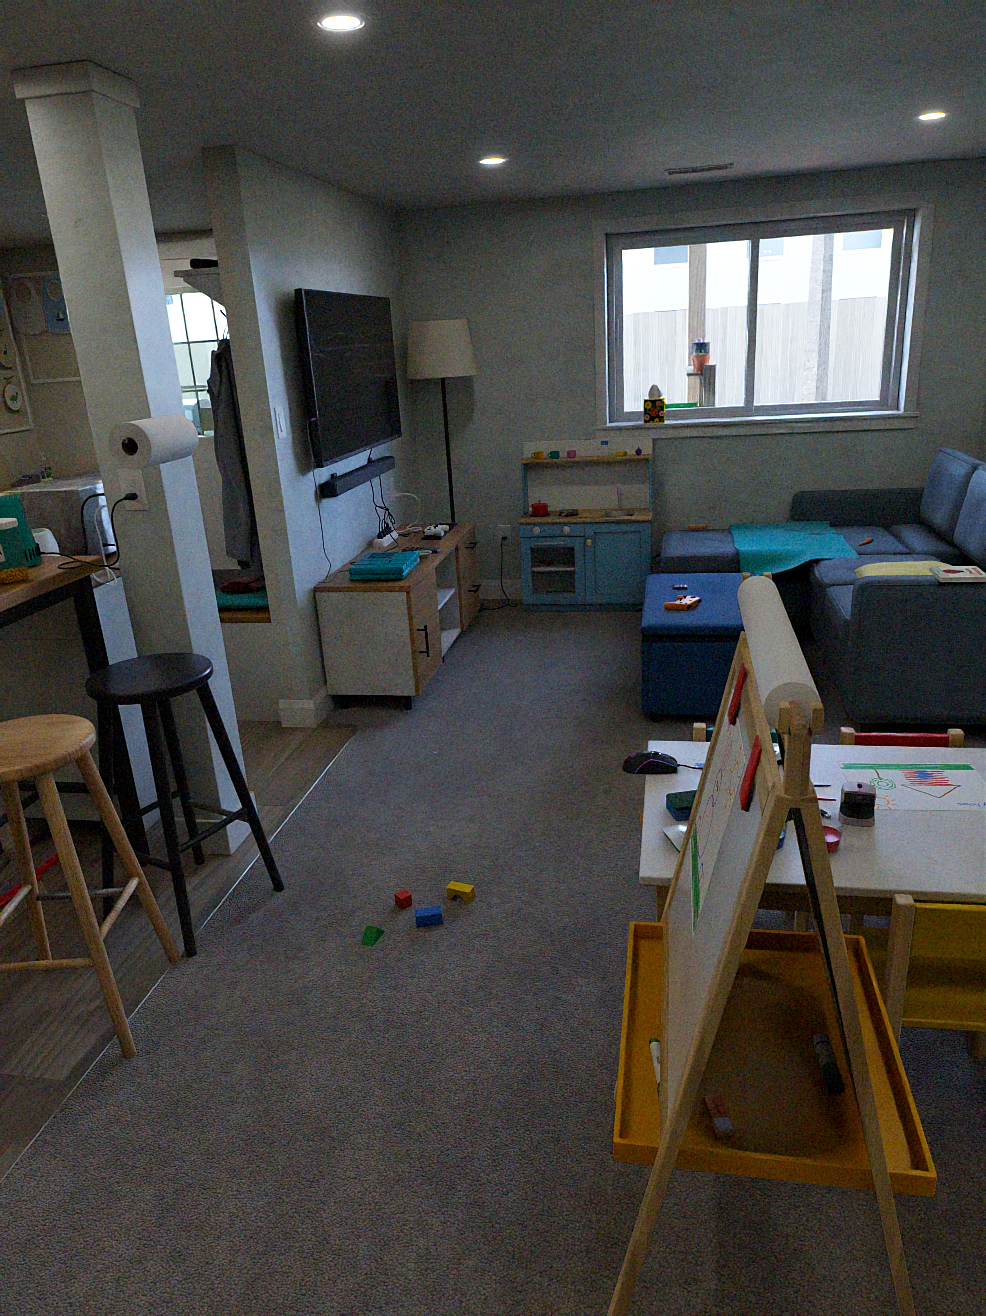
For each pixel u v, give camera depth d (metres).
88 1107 1.879
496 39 2.124
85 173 2.180
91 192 2.193
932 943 1.535
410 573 3.775
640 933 1.648
